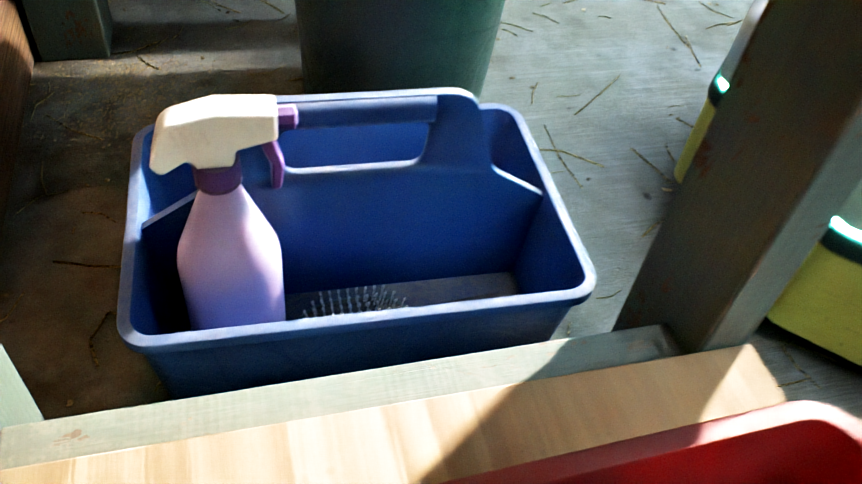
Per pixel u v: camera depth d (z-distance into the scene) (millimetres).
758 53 414
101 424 447
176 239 659
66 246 771
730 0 1261
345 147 782
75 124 902
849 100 356
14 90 874
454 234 730
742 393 479
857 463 319
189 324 712
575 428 451
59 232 783
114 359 684
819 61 371
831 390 729
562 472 296
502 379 493
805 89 383
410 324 599
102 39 977
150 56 1011
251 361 613
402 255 737
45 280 739
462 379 490
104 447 437
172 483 407
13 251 760
